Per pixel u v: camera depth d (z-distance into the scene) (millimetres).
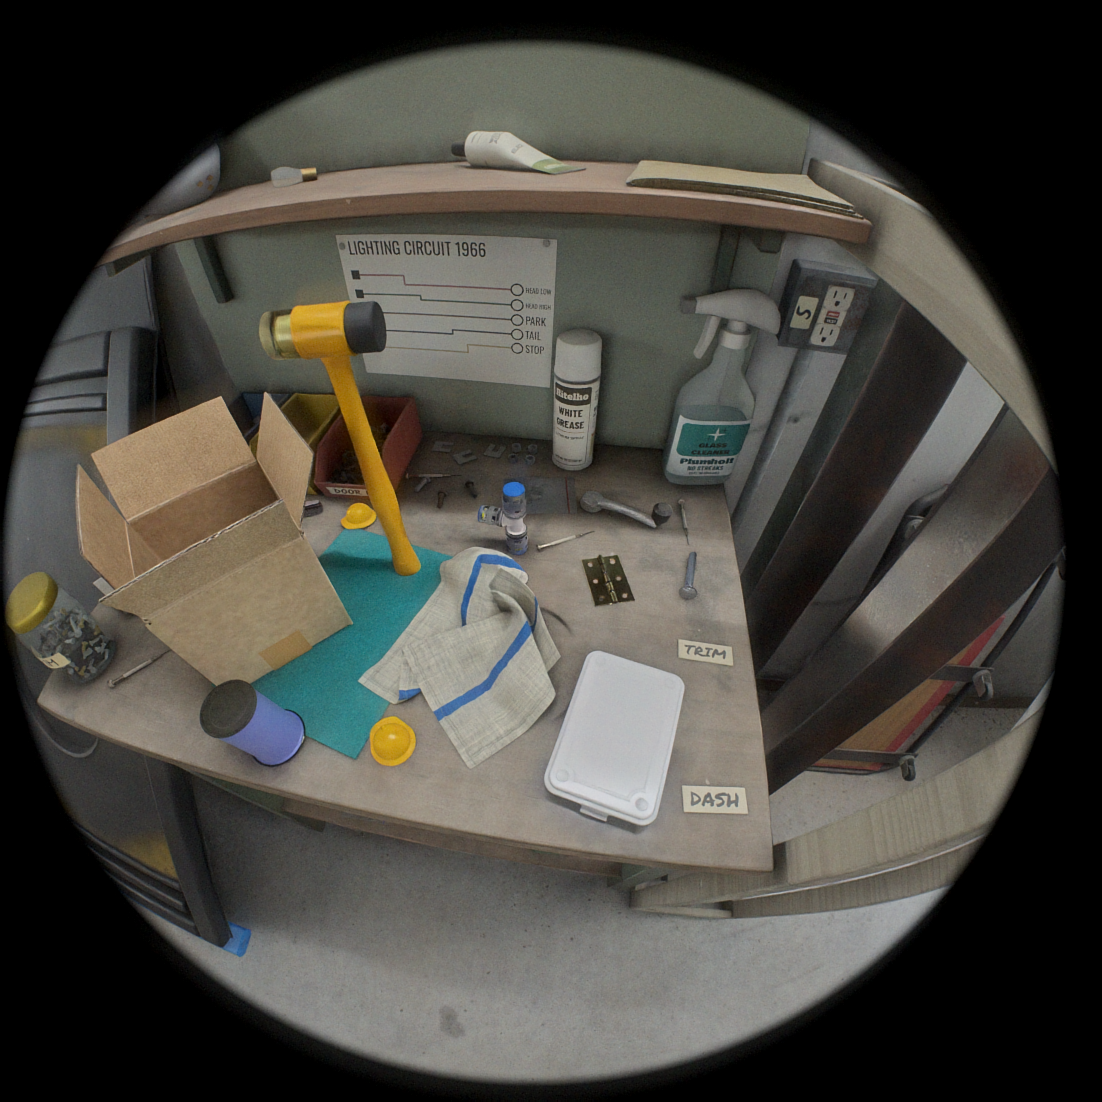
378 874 1100
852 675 446
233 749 442
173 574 323
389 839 1157
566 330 631
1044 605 937
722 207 320
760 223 323
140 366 637
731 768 428
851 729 622
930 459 724
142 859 896
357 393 402
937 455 715
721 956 964
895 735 1096
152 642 525
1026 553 352
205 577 363
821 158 448
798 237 527
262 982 909
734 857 376
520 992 932
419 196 345
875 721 1074
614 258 548
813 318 543
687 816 401
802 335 563
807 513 719
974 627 420
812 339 562
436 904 1057
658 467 728
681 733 452
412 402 731
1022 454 251
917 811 230
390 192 346
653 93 403
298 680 491
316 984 923
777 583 859
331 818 961
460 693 482
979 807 182
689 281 554
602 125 438
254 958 948
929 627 475
